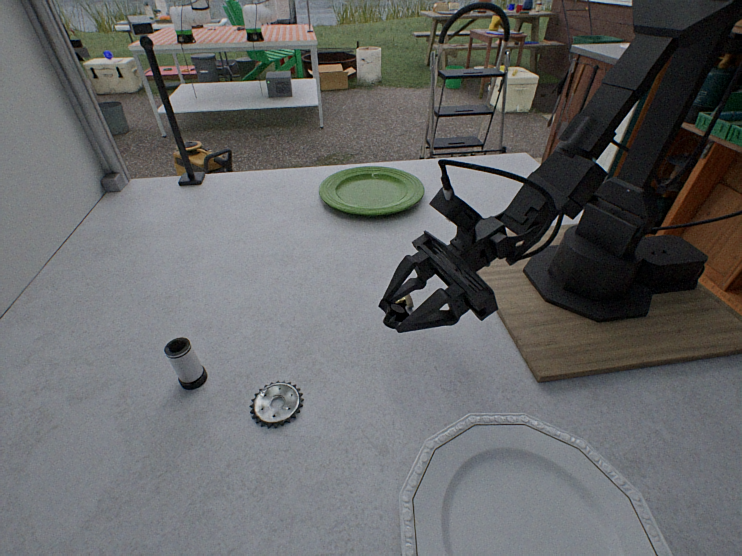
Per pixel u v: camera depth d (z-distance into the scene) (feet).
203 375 1.741
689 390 1.712
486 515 1.303
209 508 1.348
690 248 2.184
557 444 1.456
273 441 1.538
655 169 1.745
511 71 13.817
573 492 1.359
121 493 1.388
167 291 2.253
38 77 2.580
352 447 1.517
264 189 3.281
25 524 1.312
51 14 2.584
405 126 12.748
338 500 1.366
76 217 2.825
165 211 2.993
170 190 3.275
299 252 2.555
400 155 10.795
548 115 13.605
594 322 1.979
